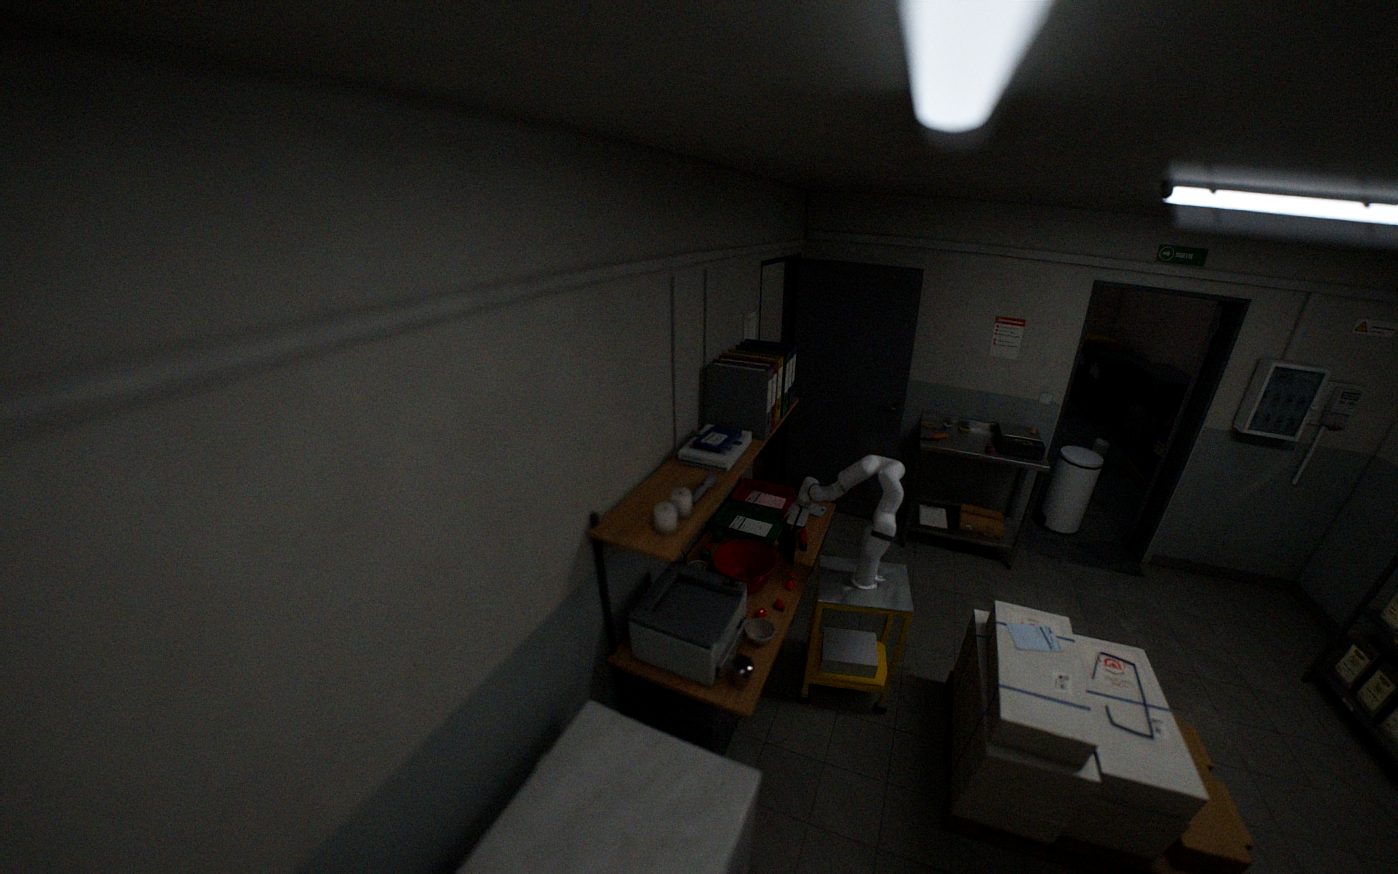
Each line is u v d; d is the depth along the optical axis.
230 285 0.577
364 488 0.824
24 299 0.399
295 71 0.568
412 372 0.885
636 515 1.632
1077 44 0.479
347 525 0.800
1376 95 0.473
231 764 0.639
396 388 0.858
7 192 0.374
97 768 0.488
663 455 1.995
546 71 0.674
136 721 0.525
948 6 0.318
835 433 3.866
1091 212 2.756
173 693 0.564
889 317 3.369
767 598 2.128
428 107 0.794
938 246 3.194
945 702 2.386
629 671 1.758
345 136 0.676
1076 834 1.587
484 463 1.105
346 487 0.790
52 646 0.447
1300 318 2.446
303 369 0.692
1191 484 3.052
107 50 0.415
